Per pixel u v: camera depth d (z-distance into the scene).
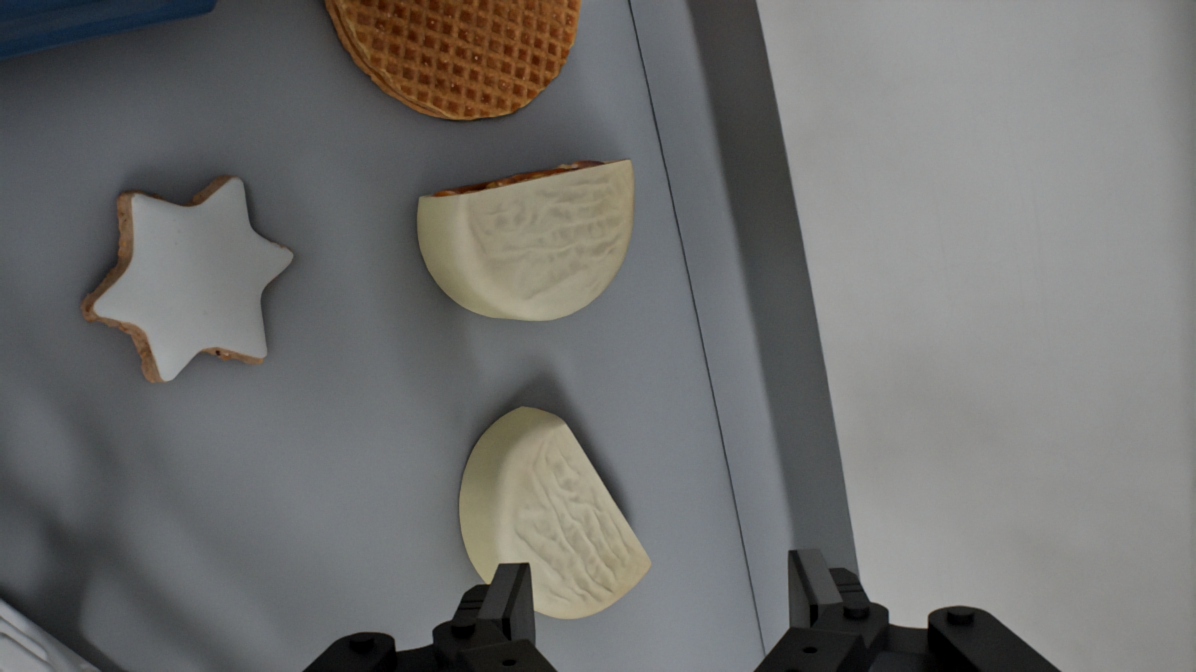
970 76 0.222
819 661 0.171
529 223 0.307
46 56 0.242
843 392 0.276
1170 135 0.195
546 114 0.337
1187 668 0.227
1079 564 0.240
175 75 0.262
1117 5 0.194
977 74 0.221
